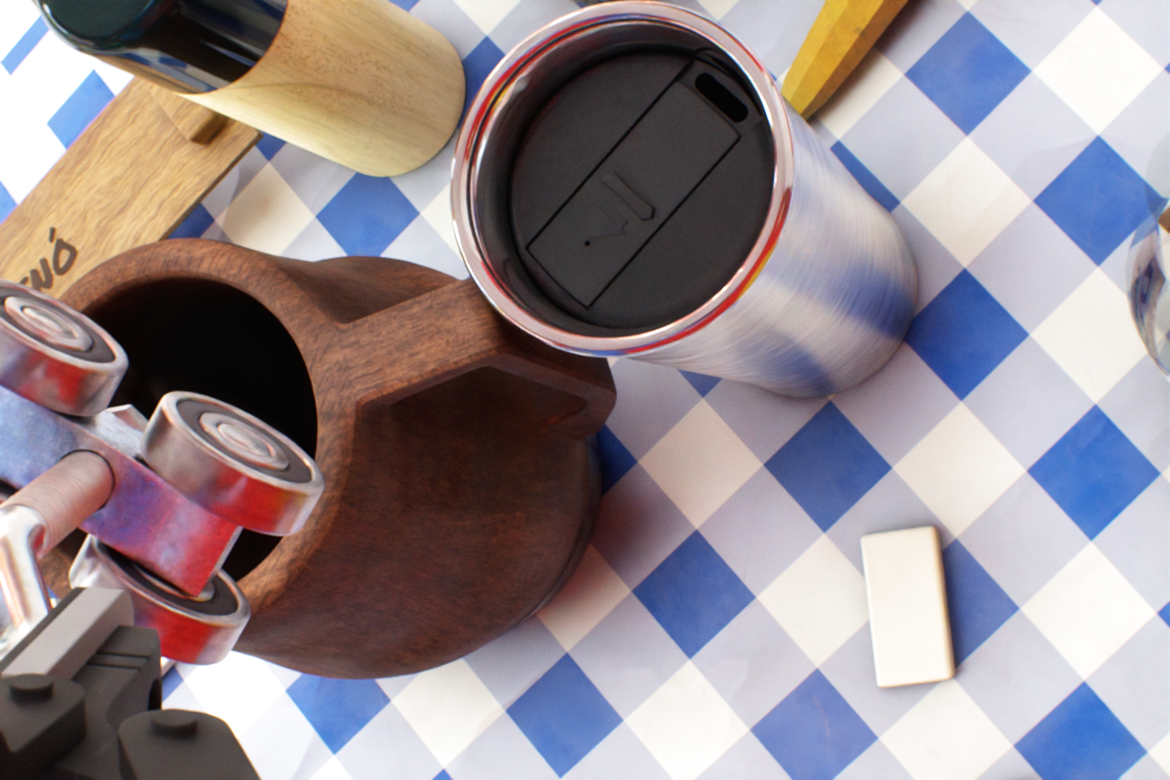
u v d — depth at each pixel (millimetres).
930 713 591
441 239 676
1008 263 597
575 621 641
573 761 635
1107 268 585
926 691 592
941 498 598
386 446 502
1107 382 581
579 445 604
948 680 590
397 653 566
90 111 743
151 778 188
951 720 588
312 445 663
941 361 602
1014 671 582
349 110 621
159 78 557
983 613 588
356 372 487
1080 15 596
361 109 625
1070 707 574
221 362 603
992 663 585
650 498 635
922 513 599
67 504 284
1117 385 580
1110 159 588
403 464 511
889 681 589
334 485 486
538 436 565
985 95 606
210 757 194
